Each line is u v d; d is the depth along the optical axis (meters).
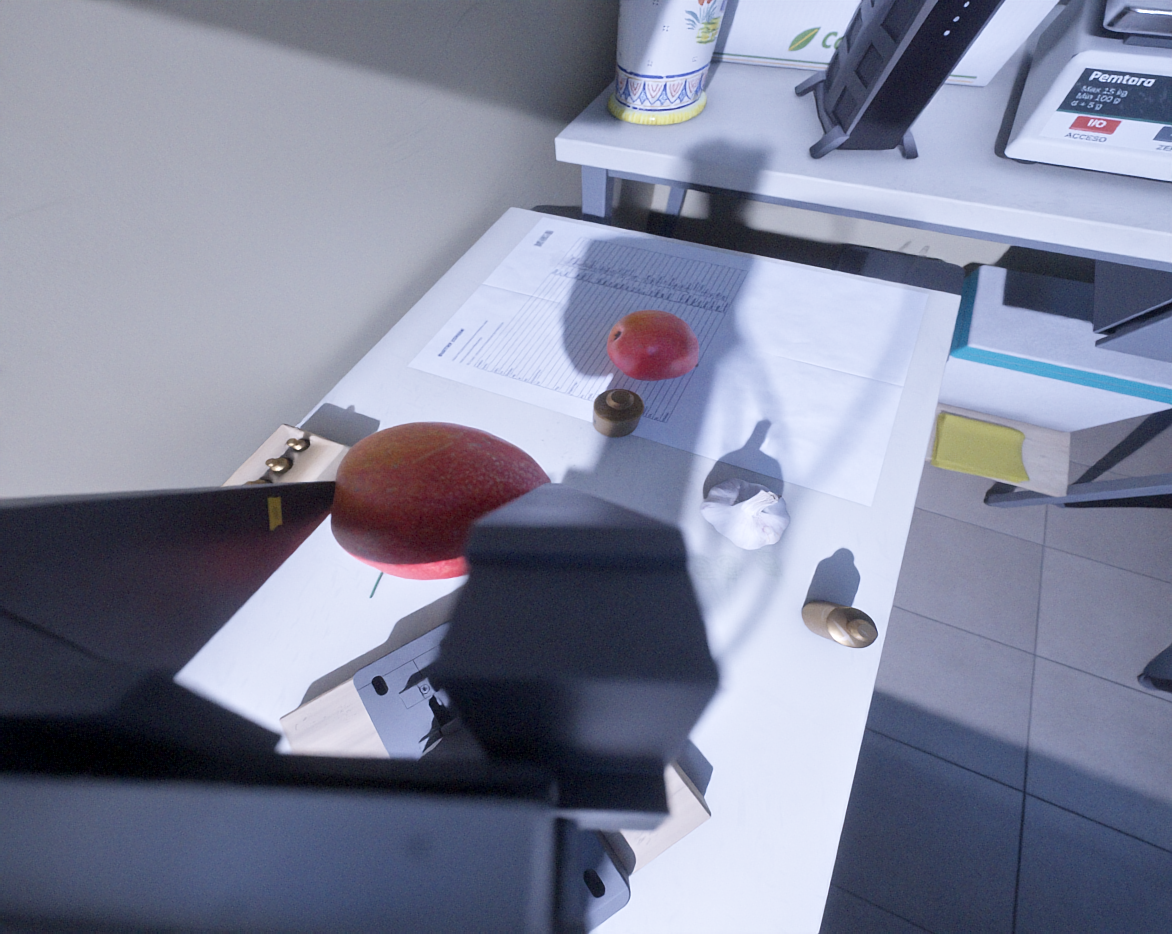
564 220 0.470
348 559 0.303
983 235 0.429
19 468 0.226
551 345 0.386
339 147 0.295
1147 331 0.461
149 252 0.230
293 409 0.374
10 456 0.221
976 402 0.921
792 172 0.413
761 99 0.480
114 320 0.231
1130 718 0.831
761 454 0.324
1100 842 0.751
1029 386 0.820
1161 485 0.716
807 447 0.325
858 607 0.272
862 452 0.321
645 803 0.053
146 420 0.271
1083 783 0.789
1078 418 0.860
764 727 0.245
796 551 0.290
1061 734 0.825
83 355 0.227
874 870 0.749
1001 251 0.899
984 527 1.018
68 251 0.203
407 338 0.400
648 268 0.426
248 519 0.104
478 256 0.449
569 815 0.055
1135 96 0.352
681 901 0.213
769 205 0.987
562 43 0.456
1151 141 0.351
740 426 0.337
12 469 0.224
